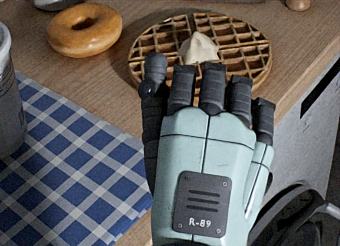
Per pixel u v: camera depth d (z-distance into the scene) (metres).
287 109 0.646
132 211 0.522
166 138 0.364
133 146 0.584
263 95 0.627
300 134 0.790
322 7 0.747
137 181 0.549
